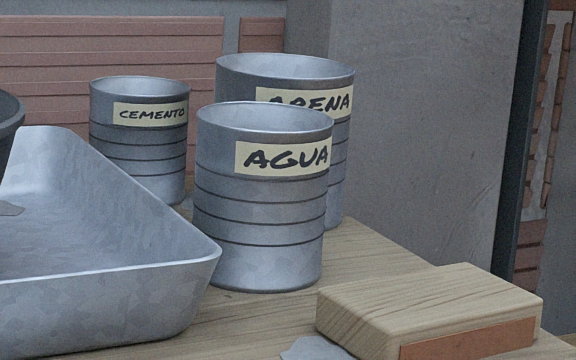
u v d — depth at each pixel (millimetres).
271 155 630
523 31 1050
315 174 650
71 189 776
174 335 581
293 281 659
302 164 639
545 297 1220
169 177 798
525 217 1176
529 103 1049
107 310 547
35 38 859
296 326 610
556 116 1152
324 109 745
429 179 984
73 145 788
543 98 1138
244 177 635
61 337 542
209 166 646
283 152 631
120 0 886
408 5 923
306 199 648
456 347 574
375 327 556
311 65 822
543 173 1172
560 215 1198
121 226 691
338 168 773
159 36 908
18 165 801
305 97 736
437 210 998
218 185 643
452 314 573
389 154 955
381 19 914
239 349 575
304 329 607
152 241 648
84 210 748
